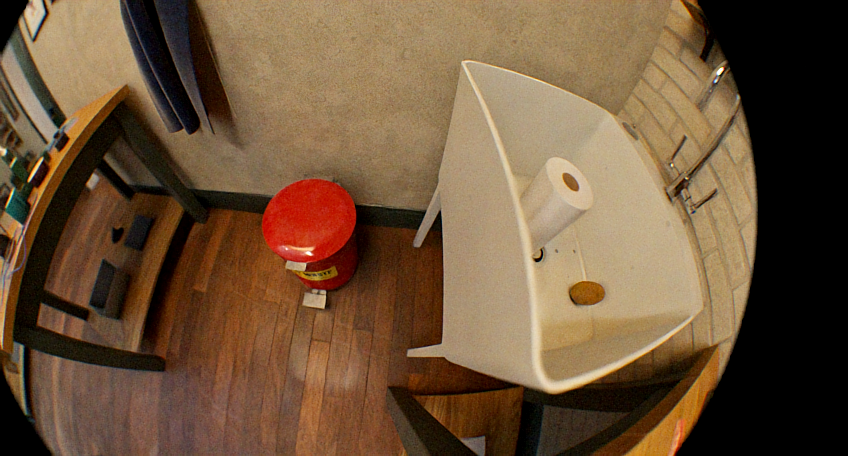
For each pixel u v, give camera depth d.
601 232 0.419
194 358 0.801
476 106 0.331
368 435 0.674
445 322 0.437
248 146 0.813
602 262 0.400
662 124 0.243
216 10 0.376
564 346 0.369
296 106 0.651
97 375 0.587
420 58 0.487
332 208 0.730
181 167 0.958
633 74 0.289
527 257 0.184
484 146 0.306
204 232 1.157
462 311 0.347
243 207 1.187
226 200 1.146
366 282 1.030
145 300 0.778
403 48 0.471
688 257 0.147
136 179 1.103
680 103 0.158
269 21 0.423
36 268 0.205
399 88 0.569
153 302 0.921
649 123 0.293
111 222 1.186
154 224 0.999
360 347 0.881
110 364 0.431
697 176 0.144
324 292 0.971
